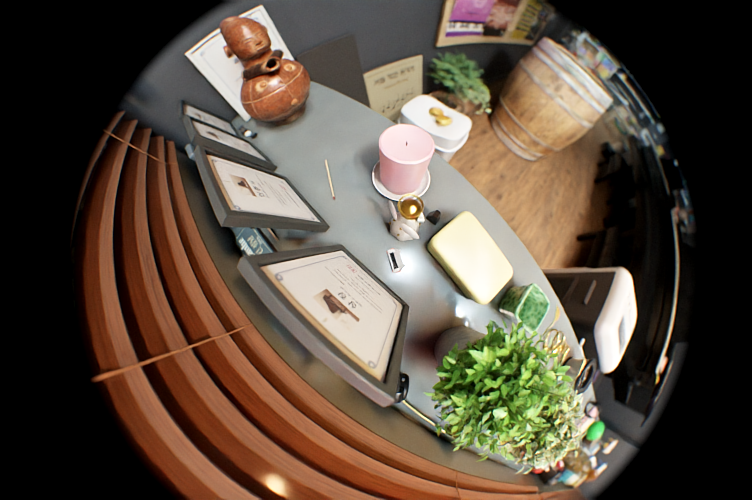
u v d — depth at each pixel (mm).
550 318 314
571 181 1102
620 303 250
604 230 752
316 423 131
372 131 327
